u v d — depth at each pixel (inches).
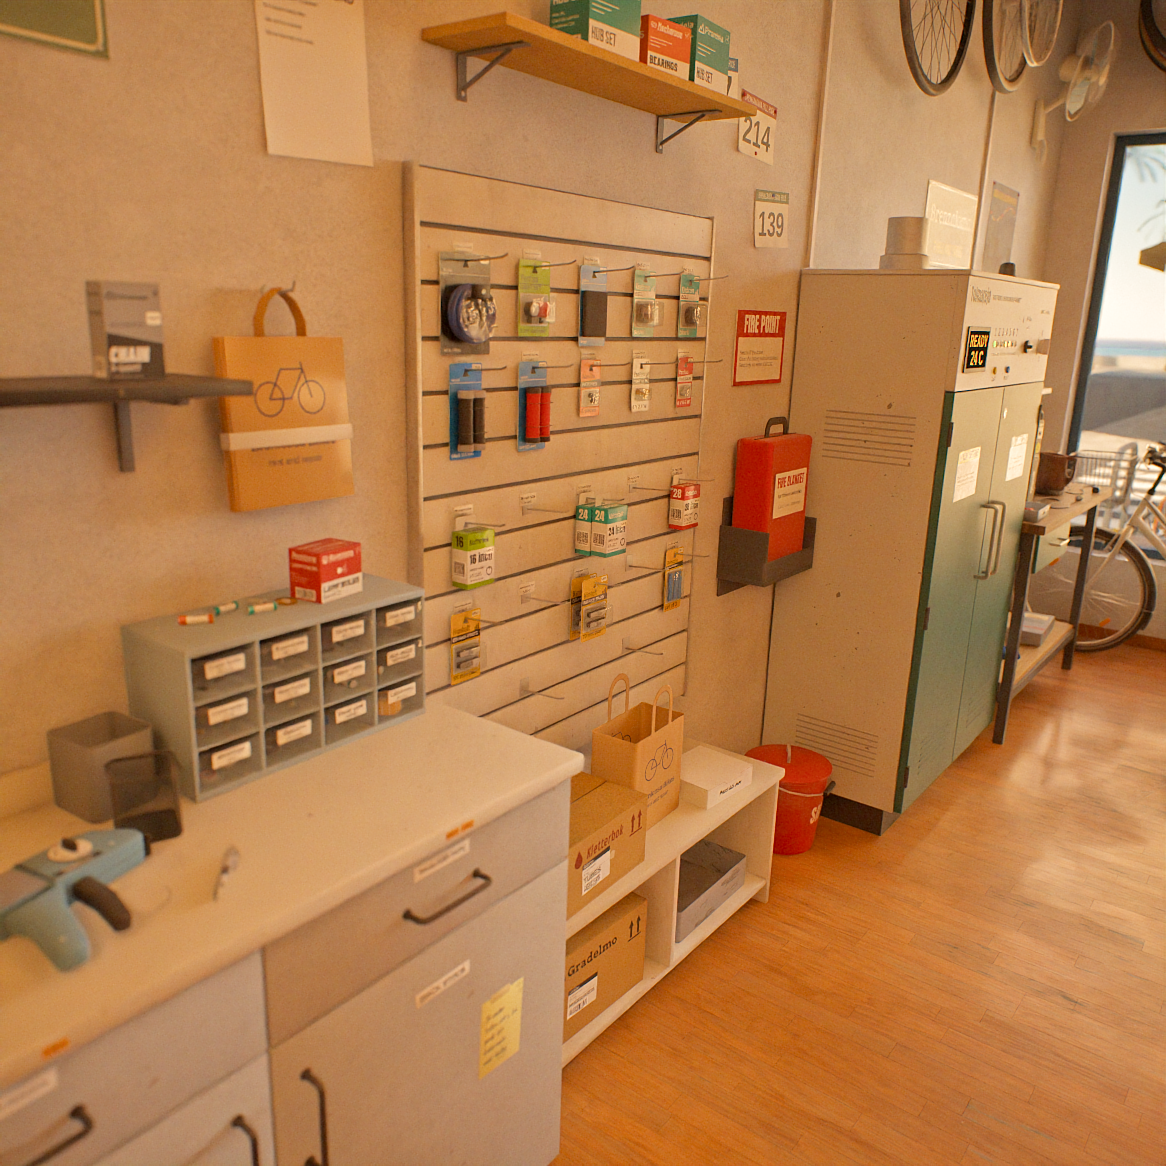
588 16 72.62
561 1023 69.78
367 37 64.63
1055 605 214.38
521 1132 68.23
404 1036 56.36
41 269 51.53
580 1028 85.83
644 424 96.42
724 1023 91.94
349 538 71.18
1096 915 110.83
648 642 104.38
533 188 77.89
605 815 82.21
